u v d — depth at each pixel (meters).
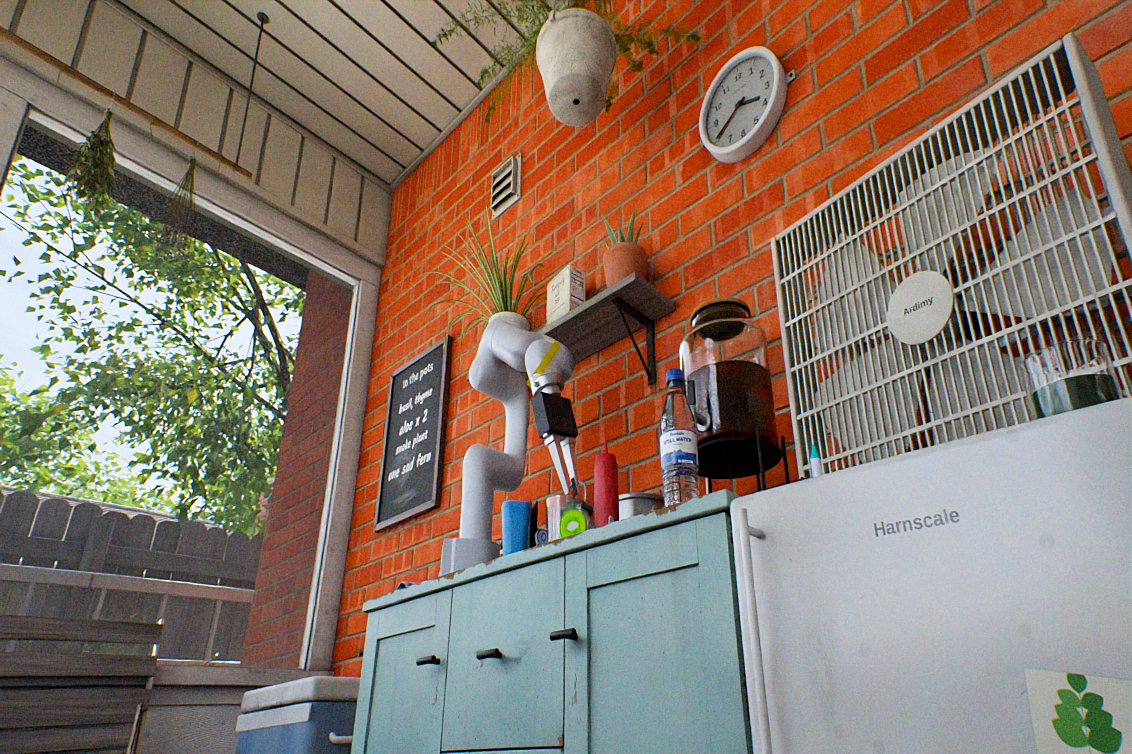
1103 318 0.888
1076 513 0.671
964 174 1.073
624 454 1.782
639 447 1.750
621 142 2.125
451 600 1.425
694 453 1.113
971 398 1.017
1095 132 0.942
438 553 2.293
